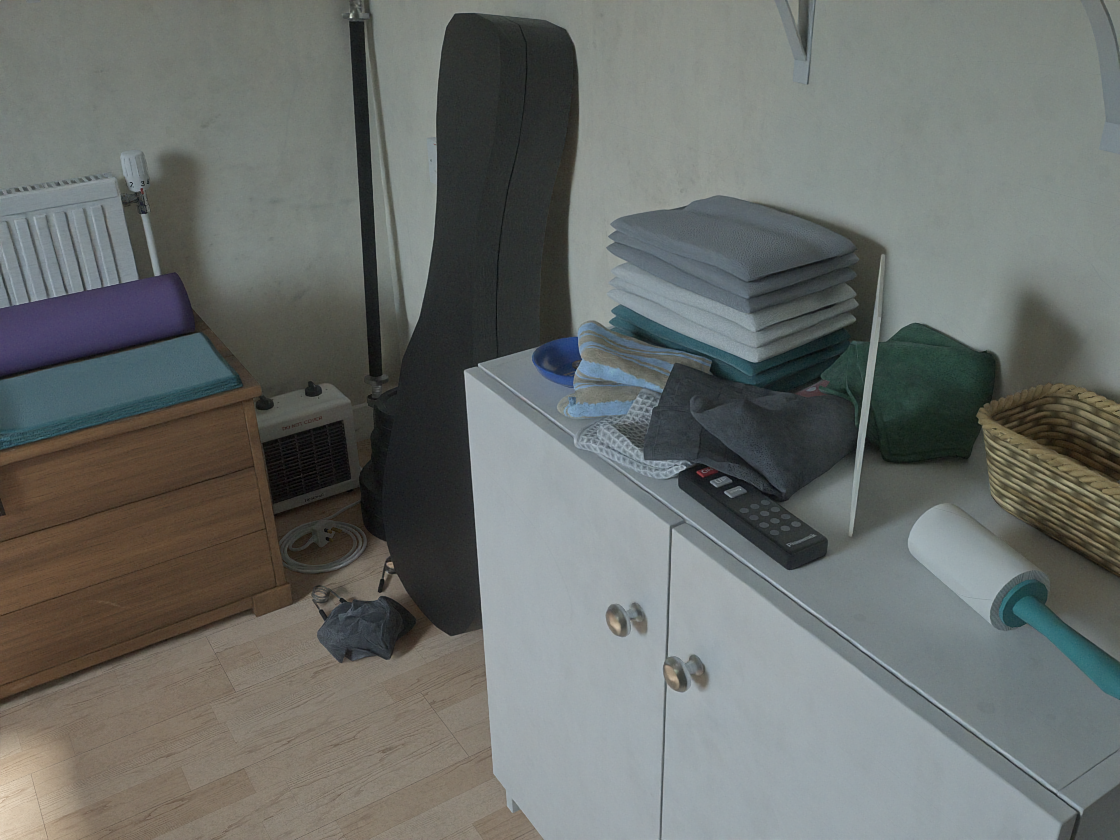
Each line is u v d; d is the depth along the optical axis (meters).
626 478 1.038
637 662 1.091
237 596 2.004
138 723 1.801
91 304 1.917
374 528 2.250
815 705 0.851
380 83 2.266
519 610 1.319
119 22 1.995
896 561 0.907
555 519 1.161
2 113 1.950
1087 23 0.940
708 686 0.984
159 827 1.609
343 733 1.771
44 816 1.632
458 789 1.661
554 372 1.232
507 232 1.699
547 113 1.621
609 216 1.665
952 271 1.137
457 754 1.724
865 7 1.139
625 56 1.518
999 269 1.087
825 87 1.217
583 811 1.323
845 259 1.170
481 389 1.232
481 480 1.308
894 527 0.952
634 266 1.256
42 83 1.966
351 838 1.583
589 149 1.661
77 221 2.014
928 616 0.843
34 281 2.015
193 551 1.916
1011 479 0.940
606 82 1.574
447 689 1.857
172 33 2.051
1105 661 0.739
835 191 1.248
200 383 1.800
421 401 1.905
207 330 2.054
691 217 1.245
